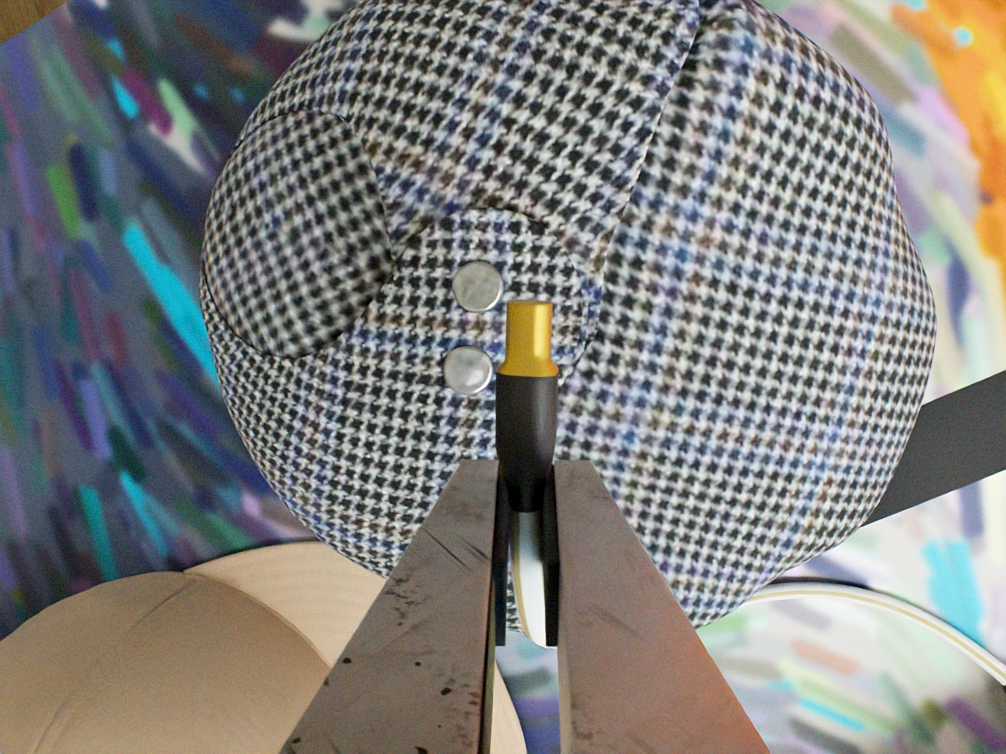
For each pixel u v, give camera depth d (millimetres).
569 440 248
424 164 231
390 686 98
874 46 300
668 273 242
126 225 358
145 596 349
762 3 305
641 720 93
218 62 342
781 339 257
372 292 237
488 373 232
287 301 242
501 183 228
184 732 292
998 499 312
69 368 371
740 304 250
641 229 238
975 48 295
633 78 226
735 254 246
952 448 313
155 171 353
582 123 226
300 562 358
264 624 354
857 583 325
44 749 278
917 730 328
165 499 371
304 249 239
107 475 375
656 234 239
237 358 258
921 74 299
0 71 360
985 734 324
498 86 228
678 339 247
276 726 316
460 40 233
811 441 273
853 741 333
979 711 323
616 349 243
